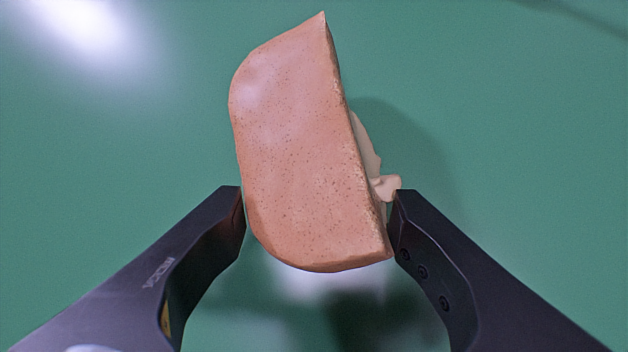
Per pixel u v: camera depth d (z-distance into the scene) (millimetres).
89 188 195
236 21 209
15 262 189
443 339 161
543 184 171
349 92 192
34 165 201
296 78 141
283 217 128
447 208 173
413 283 167
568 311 158
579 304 158
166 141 196
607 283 159
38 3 227
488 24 193
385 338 163
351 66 195
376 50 196
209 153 192
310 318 168
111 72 210
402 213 123
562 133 176
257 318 171
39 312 182
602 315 156
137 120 201
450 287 102
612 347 153
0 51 222
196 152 193
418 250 117
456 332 97
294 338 167
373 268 170
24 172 201
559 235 165
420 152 181
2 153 205
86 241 188
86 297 87
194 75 204
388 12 201
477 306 86
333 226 119
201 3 215
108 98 206
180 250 102
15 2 229
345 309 168
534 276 163
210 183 188
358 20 201
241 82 153
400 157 181
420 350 161
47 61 216
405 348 161
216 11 212
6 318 183
